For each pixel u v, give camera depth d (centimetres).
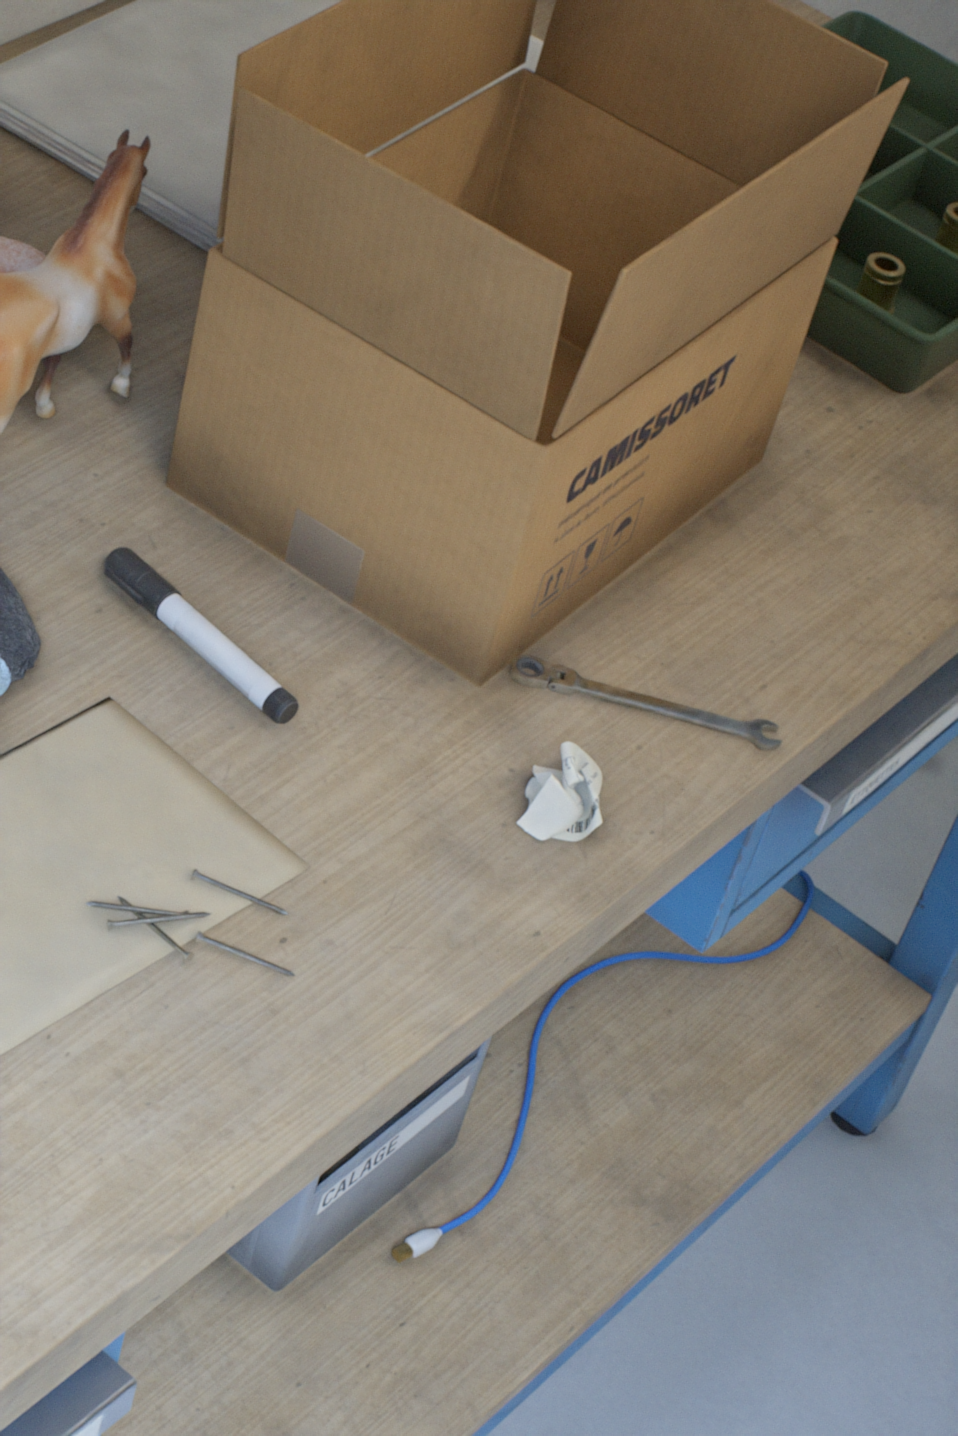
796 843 184.2
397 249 147.3
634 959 243.2
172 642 159.7
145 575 160.3
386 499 157.6
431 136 169.1
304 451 159.9
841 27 206.7
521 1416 235.6
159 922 145.0
